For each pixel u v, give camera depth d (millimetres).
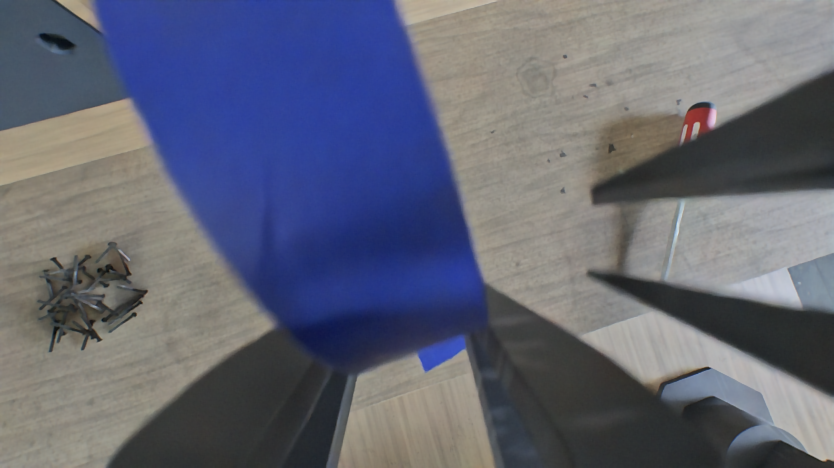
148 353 316
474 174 345
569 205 344
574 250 339
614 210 345
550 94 357
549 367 56
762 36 372
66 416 308
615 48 365
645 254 341
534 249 338
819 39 374
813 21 376
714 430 434
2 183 326
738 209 349
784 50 371
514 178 346
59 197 329
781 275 519
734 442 411
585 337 500
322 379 65
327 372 68
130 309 313
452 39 361
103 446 306
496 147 349
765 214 350
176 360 316
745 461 409
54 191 330
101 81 239
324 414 78
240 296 324
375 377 320
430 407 482
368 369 51
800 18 376
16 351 313
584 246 340
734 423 428
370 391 318
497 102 354
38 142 283
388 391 319
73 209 329
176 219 331
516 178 346
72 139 292
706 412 460
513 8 367
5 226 325
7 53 198
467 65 358
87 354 314
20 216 326
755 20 374
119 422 309
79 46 208
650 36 368
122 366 314
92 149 315
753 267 343
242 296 324
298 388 54
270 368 58
